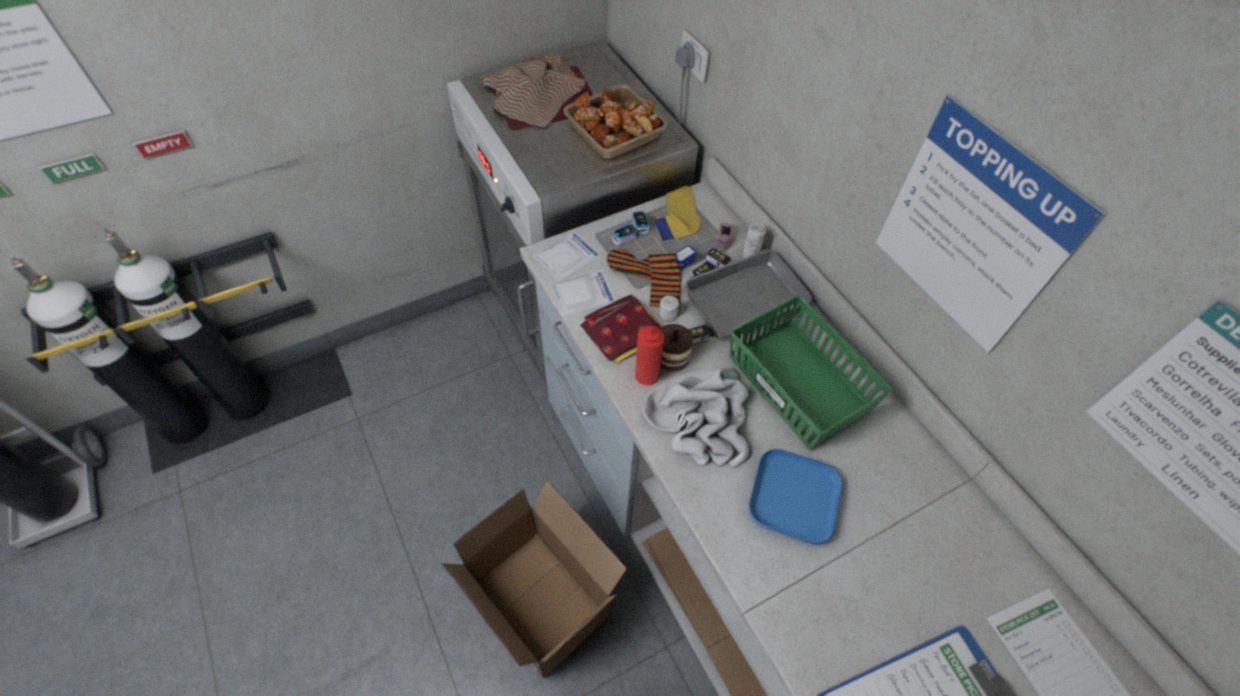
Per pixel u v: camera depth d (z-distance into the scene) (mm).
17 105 1607
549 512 2055
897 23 1218
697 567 1739
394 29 1897
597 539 1946
